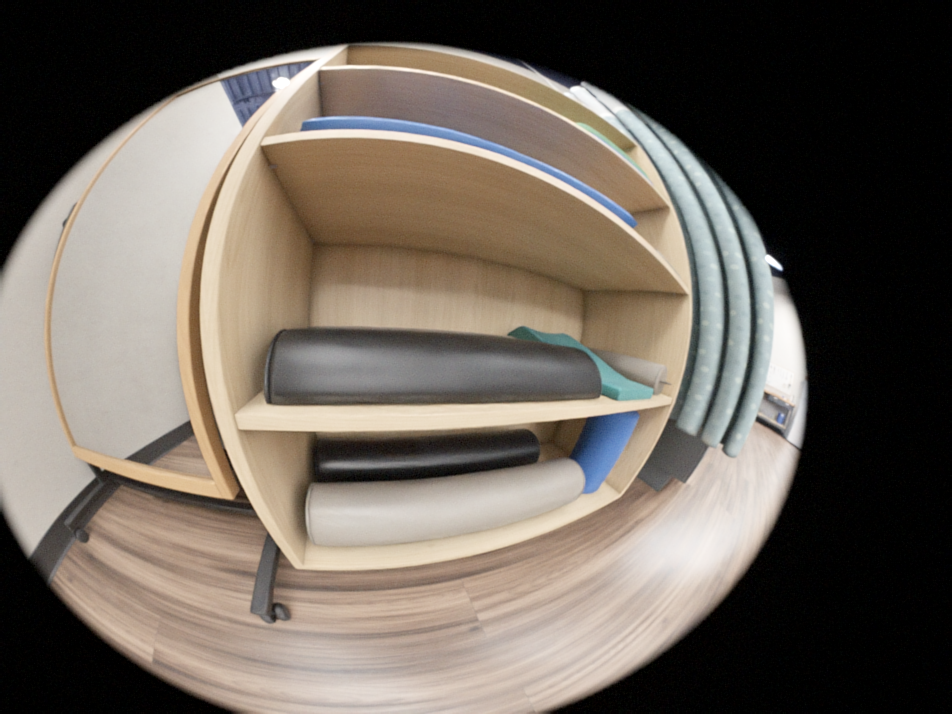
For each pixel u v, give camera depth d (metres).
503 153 0.122
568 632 0.116
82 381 0.185
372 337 0.238
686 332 0.250
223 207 0.106
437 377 0.227
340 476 0.490
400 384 0.222
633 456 0.422
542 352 0.265
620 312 0.459
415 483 0.405
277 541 0.258
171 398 0.239
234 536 0.396
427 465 0.520
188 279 0.187
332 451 0.507
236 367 0.189
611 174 0.142
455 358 0.235
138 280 0.172
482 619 0.220
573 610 0.172
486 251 0.440
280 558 0.366
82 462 0.251
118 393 0.215
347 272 0.491
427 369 0.227
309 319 0.520
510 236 0.324
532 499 0.369
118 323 0.183
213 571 0.271
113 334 0.185
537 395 0.248
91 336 0.170
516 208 0.213
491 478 0.409
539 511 0.377
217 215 0.109
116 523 0.247
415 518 0.336
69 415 0.187
